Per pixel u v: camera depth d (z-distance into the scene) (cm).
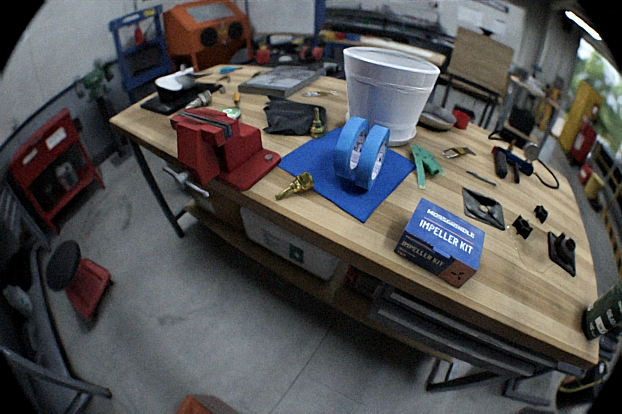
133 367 86.4
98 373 76.9
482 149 61.0
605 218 156.1
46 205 139.1
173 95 76.7
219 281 127.5
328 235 39.2
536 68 129.7
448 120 68.4
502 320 27.5
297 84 80.3
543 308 27.2
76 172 172.2
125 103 209.1
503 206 44.5
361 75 45.8
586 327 20.3
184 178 40.2
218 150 43.9
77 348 82.3
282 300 121.8
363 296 103.2
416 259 34.7
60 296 102.3
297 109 67.4
